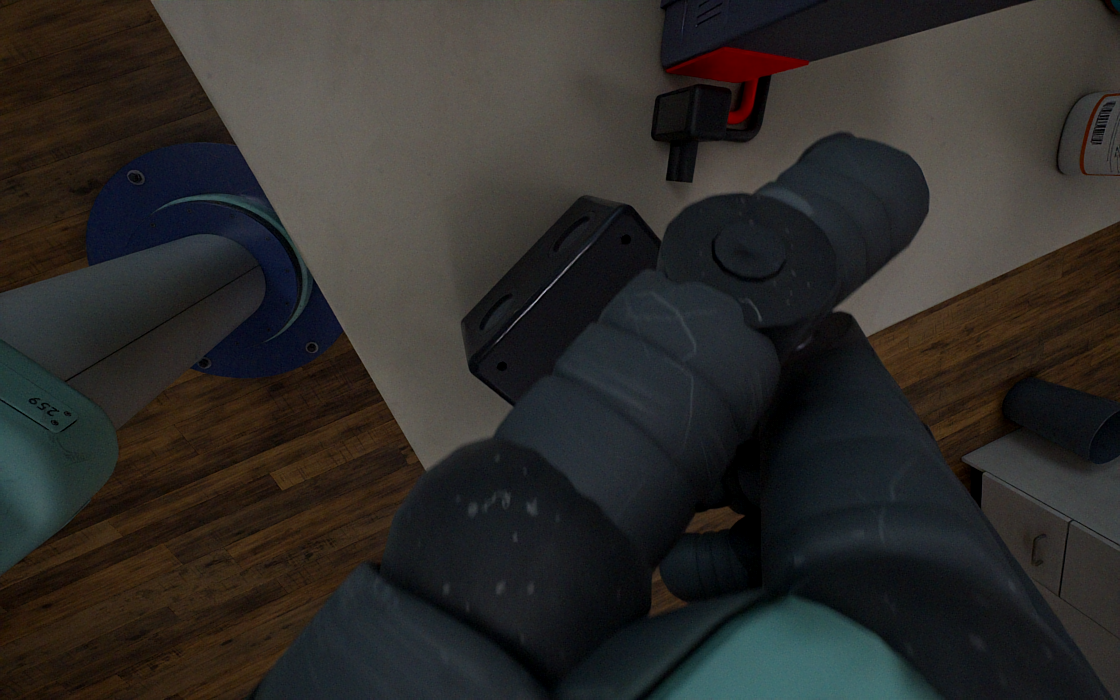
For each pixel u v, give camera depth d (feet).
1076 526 4.954
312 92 0.707
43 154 2.934
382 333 0.852
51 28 2.757
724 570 0.318
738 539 0.323
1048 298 5.463
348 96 0.720
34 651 3.982
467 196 0.809
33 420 1.170
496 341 0.693
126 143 3.009
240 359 3.454
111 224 3.004
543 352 0.715
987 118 1.003
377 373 0.874
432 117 0.756
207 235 2.837
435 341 0.880
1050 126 1.048
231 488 3.917
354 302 0.822
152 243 2.828
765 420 0.187
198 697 4.518
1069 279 5.440
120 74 2.894
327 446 3.994
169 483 3.782
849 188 0.169
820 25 0.526
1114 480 5.219
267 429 3.825
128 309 1.791
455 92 0.752
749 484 0.296
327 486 4.114
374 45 0.706
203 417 3.676
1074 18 0.972
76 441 1.240
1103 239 5.353
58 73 2.828
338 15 0.684
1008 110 1.008
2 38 2.721
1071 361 5.934
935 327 5.198
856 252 0.165
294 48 0.685
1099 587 4.988
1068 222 1.155
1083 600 5.221
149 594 4.055
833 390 0.168
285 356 3.523
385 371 0.876
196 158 2.993
